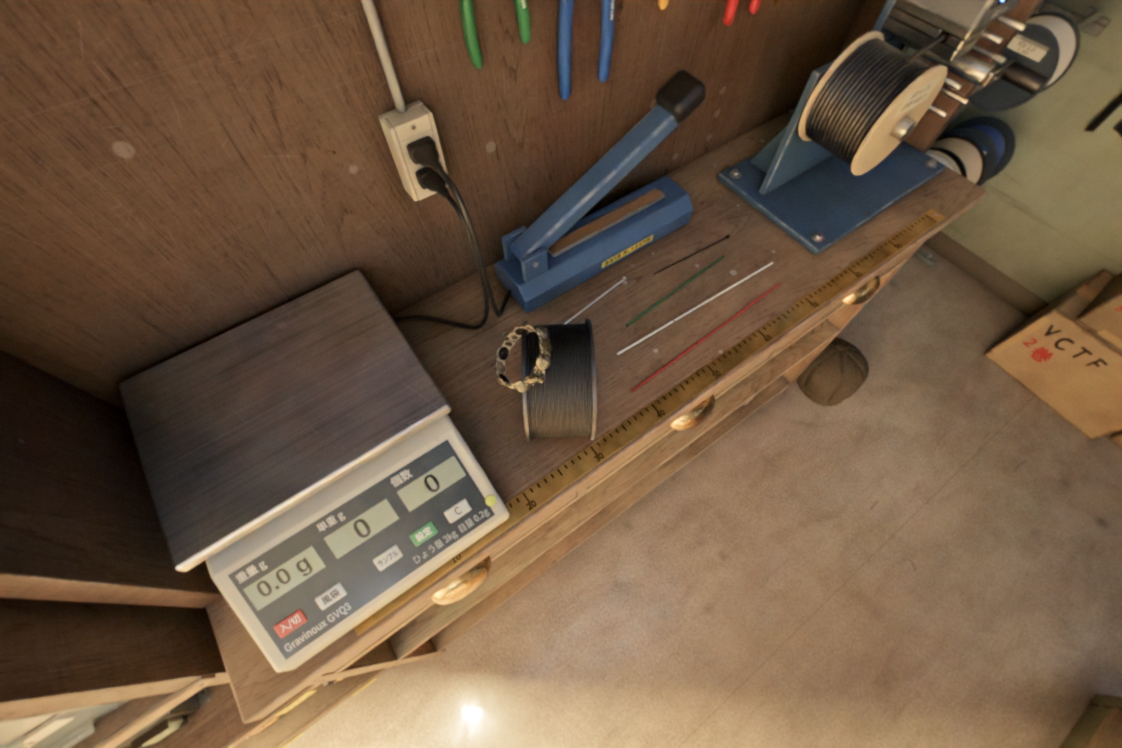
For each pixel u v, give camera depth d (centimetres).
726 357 62.6
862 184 77.3
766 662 115.3
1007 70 64.6
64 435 40.9
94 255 39.1
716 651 116.3
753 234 73.4
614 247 67.1
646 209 69.0
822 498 134.5
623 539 128.7
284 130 40.7
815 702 111.5
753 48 69.4
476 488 48.7
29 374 41.3
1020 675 114.4
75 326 42.2
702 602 121.5
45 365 43.1
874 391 151.0
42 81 30.4
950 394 150.8
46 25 28.8
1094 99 126.7
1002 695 112.5
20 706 30.7
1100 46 121.1
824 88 58.7
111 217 37.9
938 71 54.1
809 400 149.3
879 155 63.2
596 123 61.7
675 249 71.8
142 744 67.2
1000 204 155.6
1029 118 139.1
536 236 59.9
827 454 140.8
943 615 120.5
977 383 152.7
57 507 35.9
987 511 133.2
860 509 133.1
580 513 94.4
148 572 40.6
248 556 42.7
